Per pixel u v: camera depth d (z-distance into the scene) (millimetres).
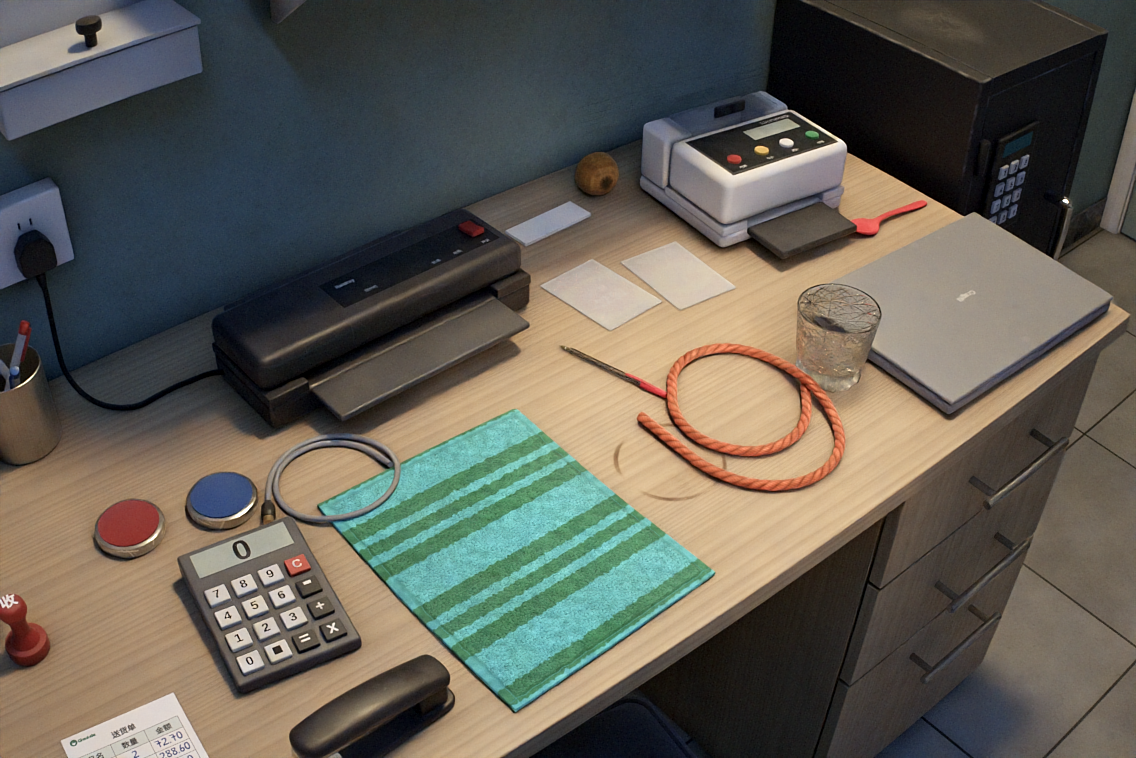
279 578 1043
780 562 1102
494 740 951
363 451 1207
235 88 1257
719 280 1437
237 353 1209
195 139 1257
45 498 1143
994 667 1919
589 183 1550
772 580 1089
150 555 1092
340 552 1104
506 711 974
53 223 1160
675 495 1168
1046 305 1380
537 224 1520
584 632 1032
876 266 1431
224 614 1011
